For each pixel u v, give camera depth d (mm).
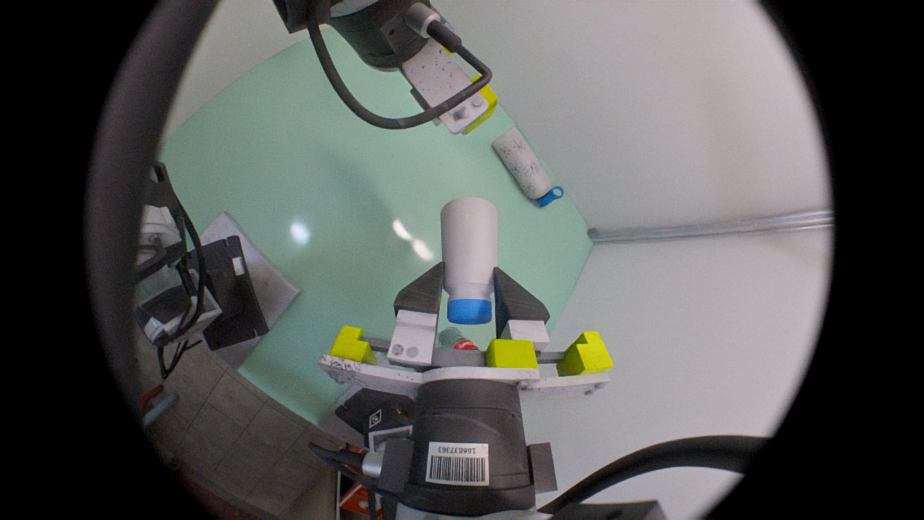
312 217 330
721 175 259
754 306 182
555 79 387
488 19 361
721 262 282
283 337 288
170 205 65
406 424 288
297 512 549
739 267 241
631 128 351
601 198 538
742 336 178
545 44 340
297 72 324
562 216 599
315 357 306
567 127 458
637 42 231
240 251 254
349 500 564
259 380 255
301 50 326
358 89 379
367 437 253
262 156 296
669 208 399
